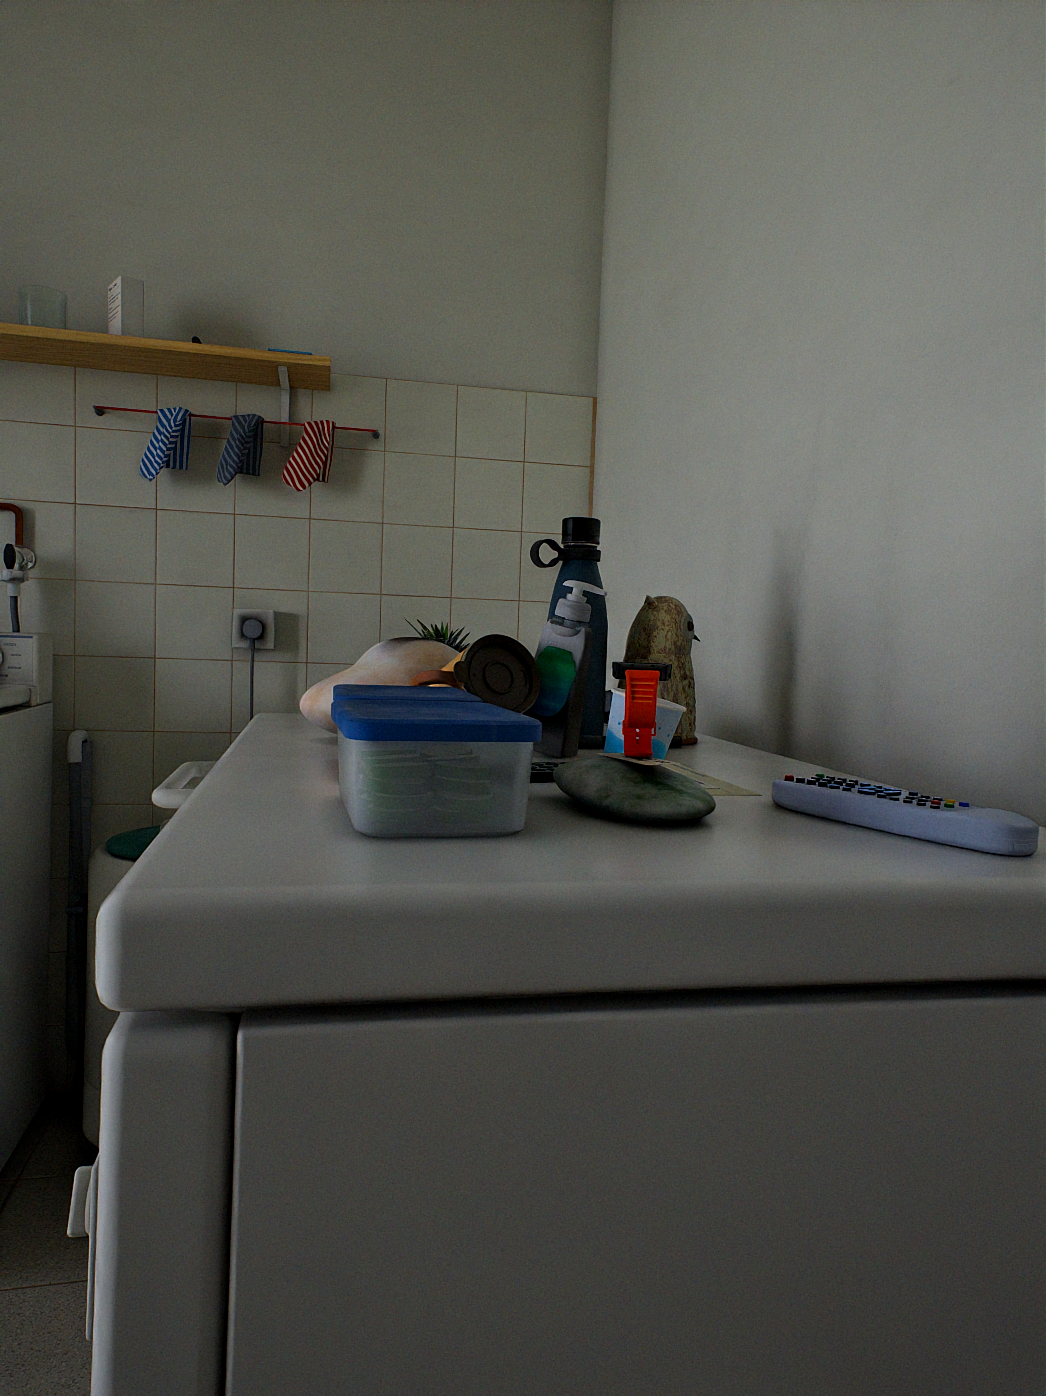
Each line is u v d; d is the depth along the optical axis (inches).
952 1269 20.81
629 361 77.28
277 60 79.63
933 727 37.91
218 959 17.41
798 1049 19.80
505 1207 18.78
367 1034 18.03
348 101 80.88
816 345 47.78
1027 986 21.54
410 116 81.92
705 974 19.33
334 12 80.26
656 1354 19.59
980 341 35.91
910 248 40.40
